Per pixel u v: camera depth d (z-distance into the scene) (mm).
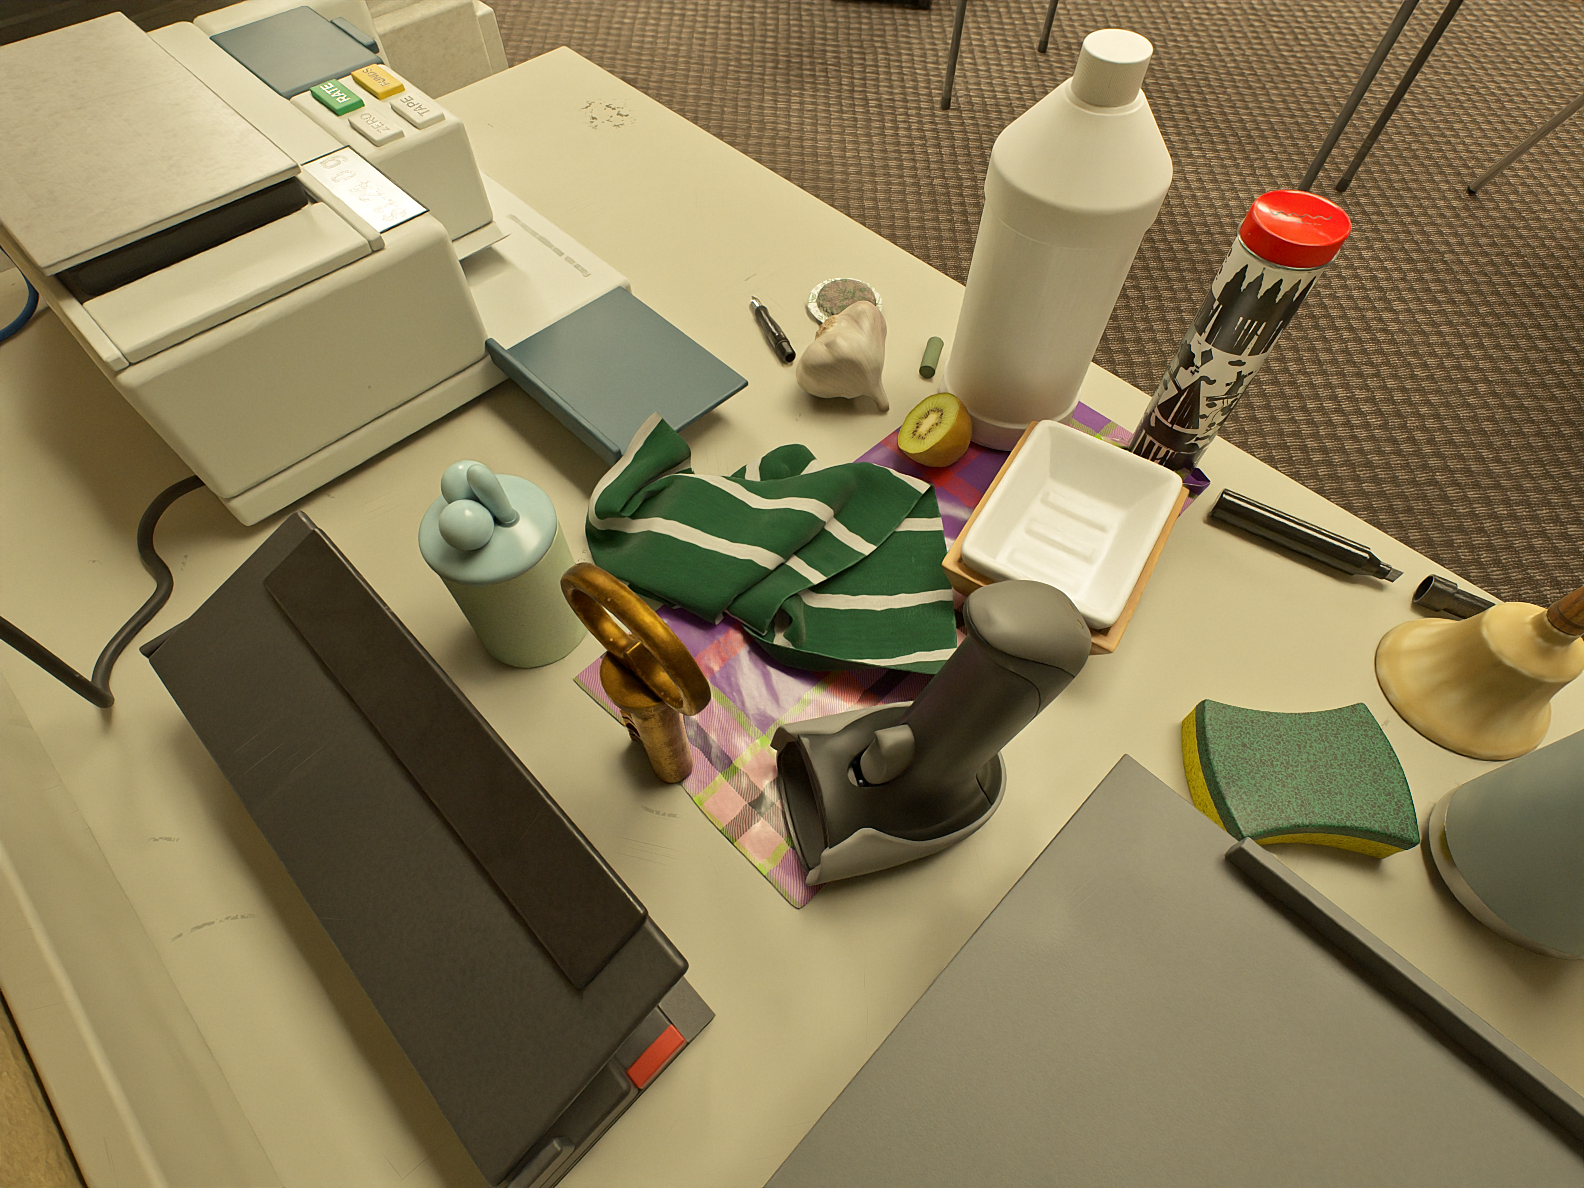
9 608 462
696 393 512
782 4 2744
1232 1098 278
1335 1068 283
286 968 365
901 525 495
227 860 390
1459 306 1954
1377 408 1776
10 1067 284
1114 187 383
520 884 303
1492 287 1991
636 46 2588
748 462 524
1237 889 314
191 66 535
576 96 756
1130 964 299
